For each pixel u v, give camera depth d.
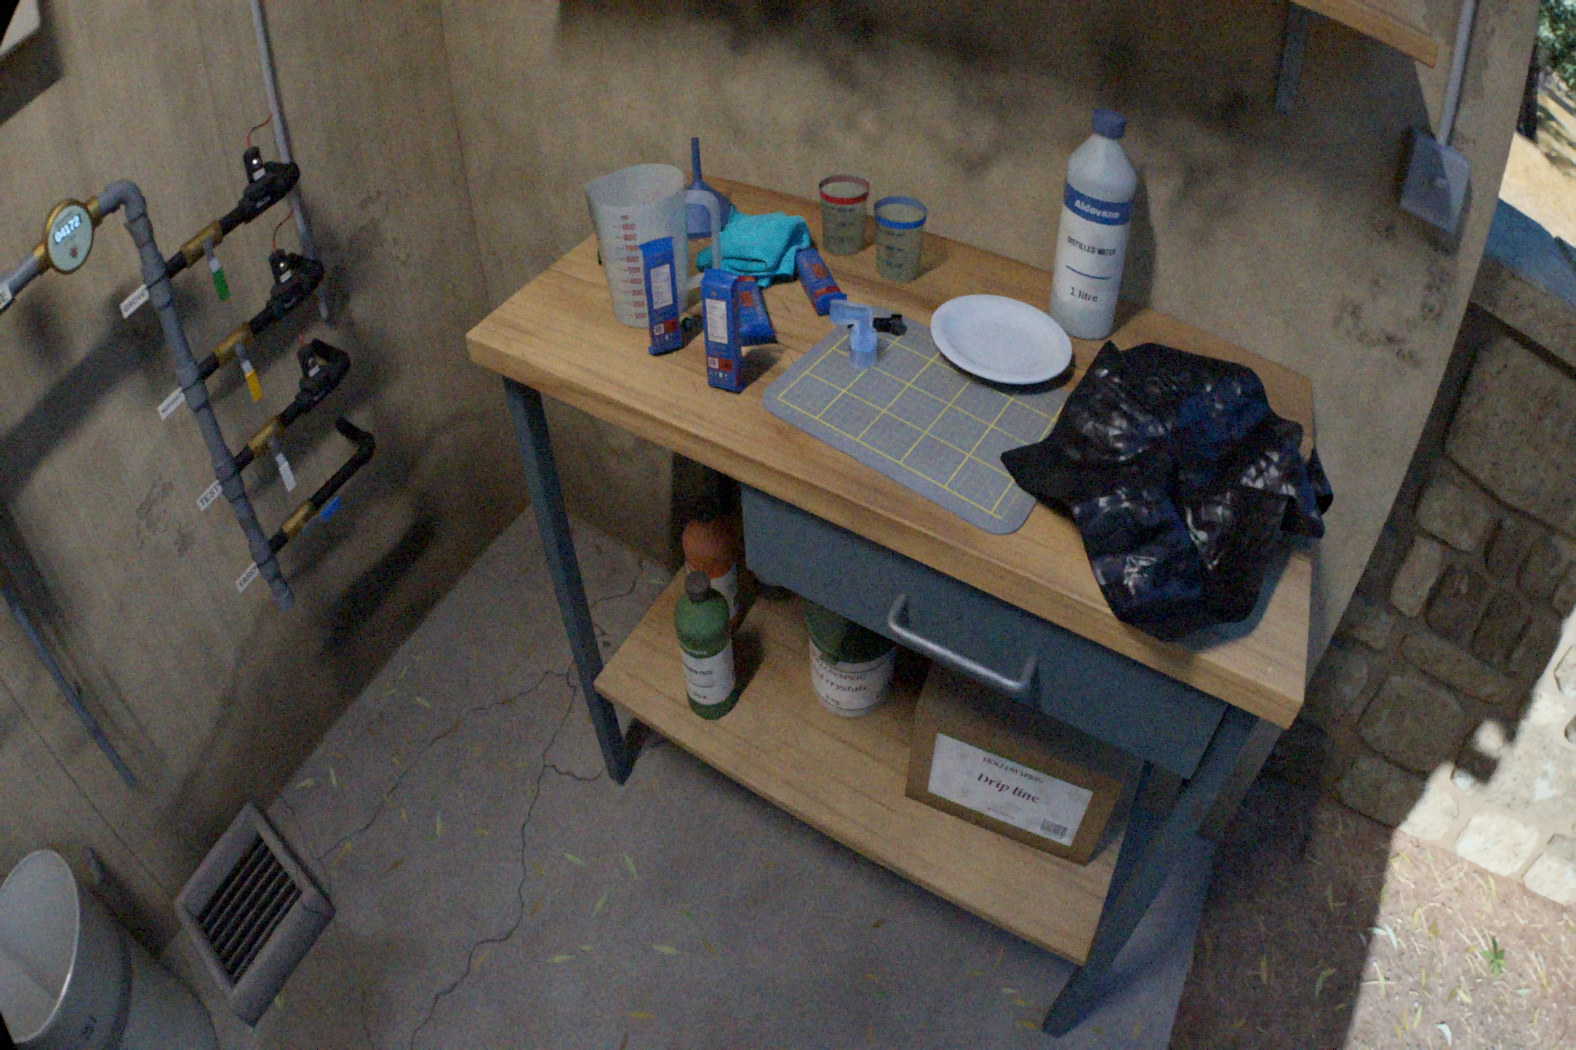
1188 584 0.652
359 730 1.580
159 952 1.153
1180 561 0.649
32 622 0.830
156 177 0.891
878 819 1.175
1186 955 1.259
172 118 0.882
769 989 1.269
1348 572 0.978
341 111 1.196
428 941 1.287
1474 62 0.561
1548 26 4.516
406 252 1.453
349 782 1.493
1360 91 0.670
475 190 1.542
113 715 1.020
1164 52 0.787
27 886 0.797
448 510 1.778
